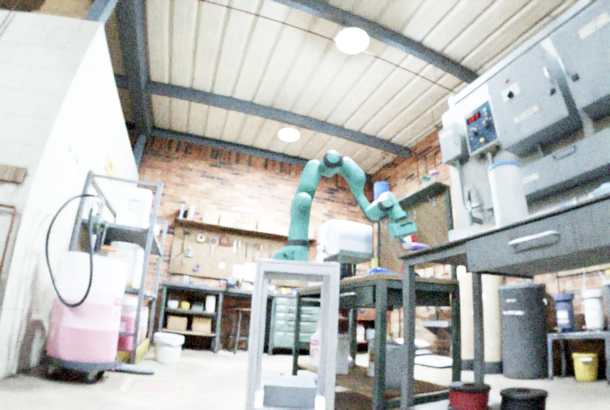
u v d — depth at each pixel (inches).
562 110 37.76
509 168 37.59
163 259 182.87
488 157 55.30
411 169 207.38
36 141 64.00
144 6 111.69
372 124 189.05
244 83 159.69
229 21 120.45
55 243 79.31
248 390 50.36
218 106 168.78
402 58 134.86
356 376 71.59
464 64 132.42
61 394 53.51
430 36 120.63
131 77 140.38
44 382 58.04
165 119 192.98
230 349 178.95
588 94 33.76
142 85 147.91
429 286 60.21
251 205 212.32
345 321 214.77
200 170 205.61
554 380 86.21
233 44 133.27
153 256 181.11
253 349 52.75
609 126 34.82
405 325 49.30
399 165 221.46
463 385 42.38
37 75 67.27
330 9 109.80
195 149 208.02
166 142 201.76
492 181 39.48
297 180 229.98
